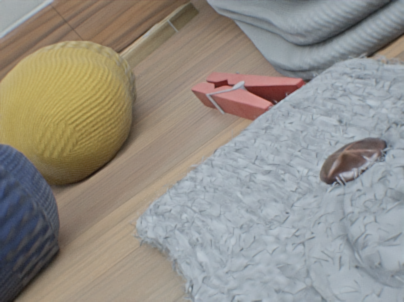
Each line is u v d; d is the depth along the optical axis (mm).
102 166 307
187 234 177
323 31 227
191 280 159
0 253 220
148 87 380
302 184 163
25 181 234
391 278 103
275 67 267
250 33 303
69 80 290
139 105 358
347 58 227
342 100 190
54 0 510
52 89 288
